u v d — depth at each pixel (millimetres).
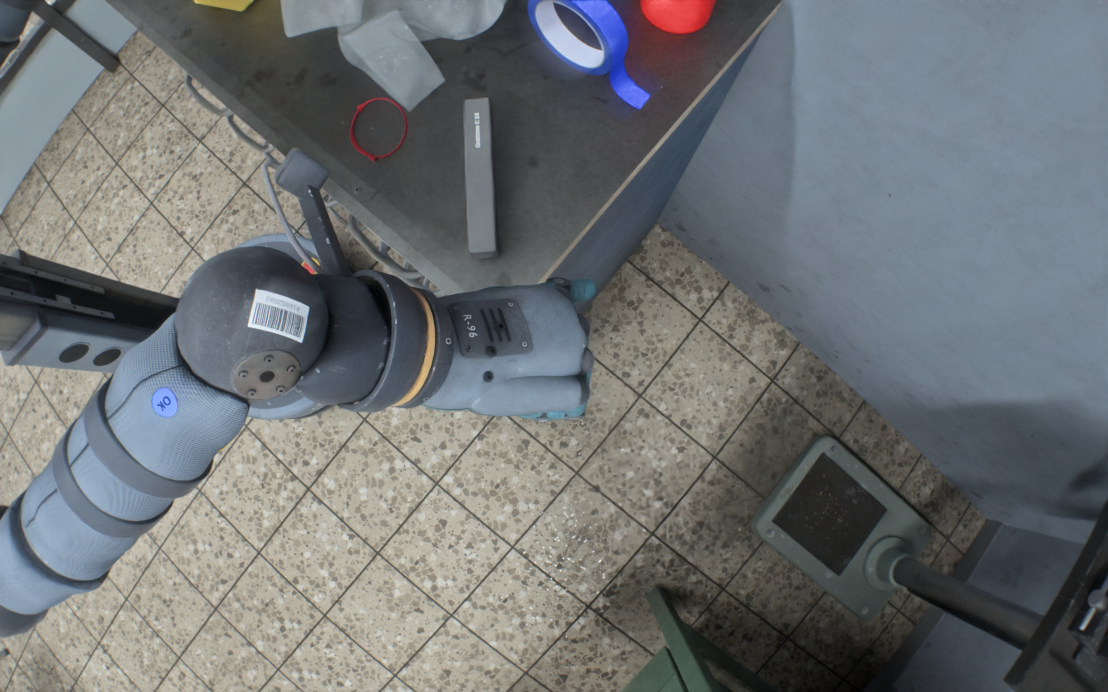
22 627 214
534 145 506
